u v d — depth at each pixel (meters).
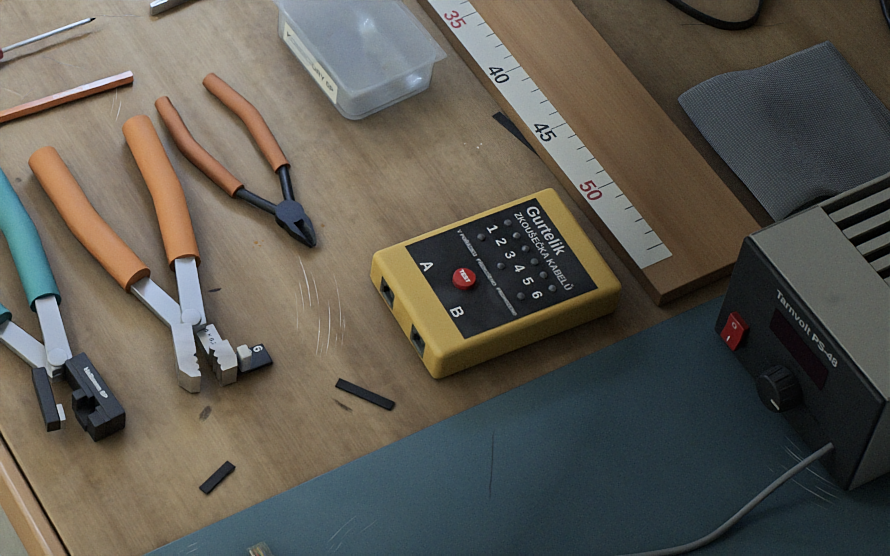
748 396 1.446
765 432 1.431
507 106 1.572
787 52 1.606
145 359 1.471
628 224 1.509
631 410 1.441
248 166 1.557
